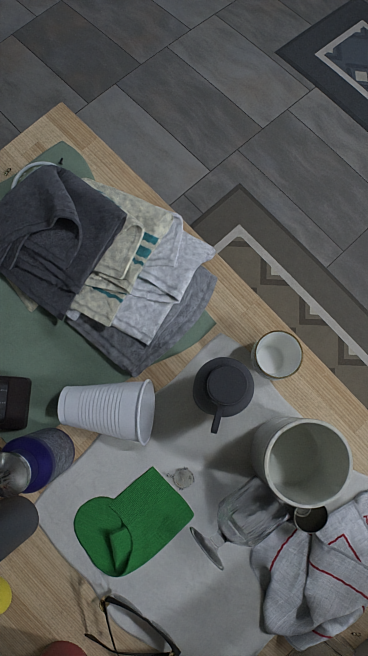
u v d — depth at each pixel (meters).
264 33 1.945
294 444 0.682
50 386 0.709
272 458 0.679
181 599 0.653
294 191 1.813
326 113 1.871
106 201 0.661
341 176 1.822
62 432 0.676
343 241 1.776
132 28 1.959
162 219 0.670
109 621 0.612
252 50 1.929
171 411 0.700
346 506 0.658
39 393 0.707
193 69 1.915
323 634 0.588
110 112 1.885
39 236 0.686
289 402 0.700
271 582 0.628
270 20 1.958
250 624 0.644
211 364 0.534
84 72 1.922
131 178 0.763
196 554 0.664
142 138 1.861
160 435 0.694
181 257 0.671
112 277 0.669
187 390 0.705
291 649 0.636
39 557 0.666
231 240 1.775
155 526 0.666
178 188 1.822
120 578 0.659
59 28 1.969
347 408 0.697
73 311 0.702
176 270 0.664
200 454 0.689
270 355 0.706
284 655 0.635
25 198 0.692
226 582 0.657
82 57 1.936
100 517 0.673
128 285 0.652
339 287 1.739
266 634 0.641
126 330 0.680
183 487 0.679
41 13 1.988
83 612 0.651
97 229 0.661
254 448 0.644
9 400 0.673
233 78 1.904
